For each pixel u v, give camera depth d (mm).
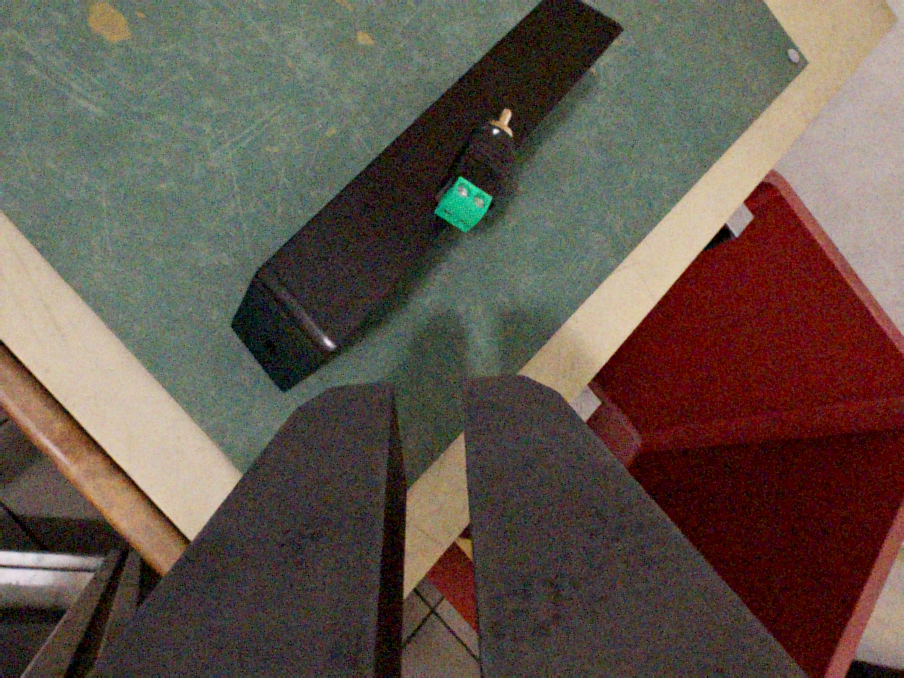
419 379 232
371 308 163
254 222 220
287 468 91
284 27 242
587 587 73
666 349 606
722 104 338
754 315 519
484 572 75
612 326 277
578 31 219
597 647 67
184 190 213
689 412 639
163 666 68
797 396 541
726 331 547
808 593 412
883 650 894
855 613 381
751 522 500
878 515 426
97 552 944
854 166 523
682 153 317
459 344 242
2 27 201
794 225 451
